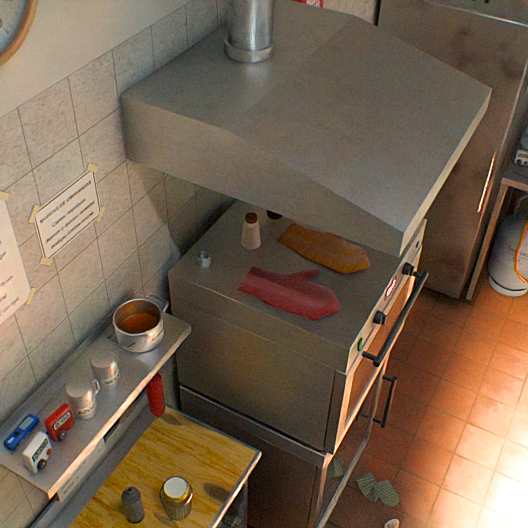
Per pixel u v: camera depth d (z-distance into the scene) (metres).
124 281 1.933
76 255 1.685
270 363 2.047
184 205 2.096
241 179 1.582
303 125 1.592
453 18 2.887
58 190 1.537
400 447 3.207
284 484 2.455
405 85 1.816
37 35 1.315
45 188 1.495
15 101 1.324
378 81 1.795
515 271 3.702
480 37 2.879
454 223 3.516
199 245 2.120
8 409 1.647
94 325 1.870
